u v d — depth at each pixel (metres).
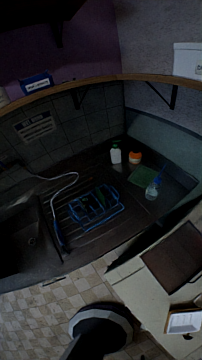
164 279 0.288
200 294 0.215
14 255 0.662
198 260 0.299
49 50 0.262
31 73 0.314
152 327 0.180
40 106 0.451
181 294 0.240
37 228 0.792
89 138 0.749
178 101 0.377
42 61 0.292
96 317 0.582
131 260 0.352
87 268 1.076
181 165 0.586
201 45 0.084
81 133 0.690
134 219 0.558
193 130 0.408
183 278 0.274
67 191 0.725
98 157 0.870
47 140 0.608
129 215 0.575
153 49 0.260
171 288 0.262
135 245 1.173
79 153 0.781
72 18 0.161
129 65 0.415
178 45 0.116
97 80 0.284
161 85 0.383
